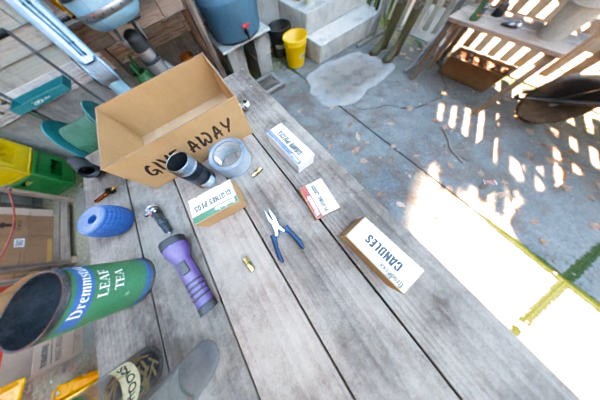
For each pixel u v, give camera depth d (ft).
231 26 4.045
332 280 0.913
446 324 0.777
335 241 0.994
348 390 0.748
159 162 1.144
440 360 0.734
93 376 2.837
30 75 3.901
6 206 3.968
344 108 4.728
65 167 5.139
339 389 0.744
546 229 2.945
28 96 3.127
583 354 2.325
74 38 2.057
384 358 0.762
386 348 0.775
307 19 4.991
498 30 3.074
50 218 4.419
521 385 0.673
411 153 3.889
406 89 4.658
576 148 3.401
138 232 1.227
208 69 1.445
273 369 0.804
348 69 5.333
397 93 4.659
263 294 0.936
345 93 4.939
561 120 3.337
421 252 0.904
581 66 3.468
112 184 1.432
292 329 0.854
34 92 3.131
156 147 1.044
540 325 2.496
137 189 1.369
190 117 1.609
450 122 4.058
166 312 0.973
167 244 0.964
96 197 1.400
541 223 2.990
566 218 2.965
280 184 1.193
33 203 4.826
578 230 2.874
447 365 0.725
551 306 2.558
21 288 0.700
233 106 1.110
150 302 1.007
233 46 4.483
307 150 1.119
